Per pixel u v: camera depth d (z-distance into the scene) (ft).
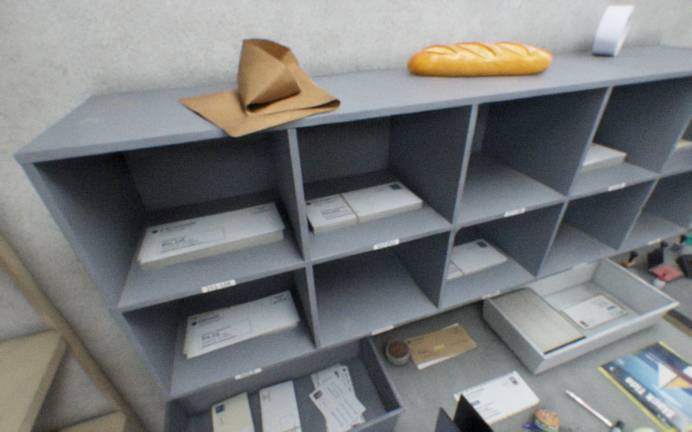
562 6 2.705
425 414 3.291
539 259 2.746
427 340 3.992
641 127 2.700
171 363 2.186
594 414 3.249
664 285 4.583
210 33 1.994
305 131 2.469
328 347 2.329
